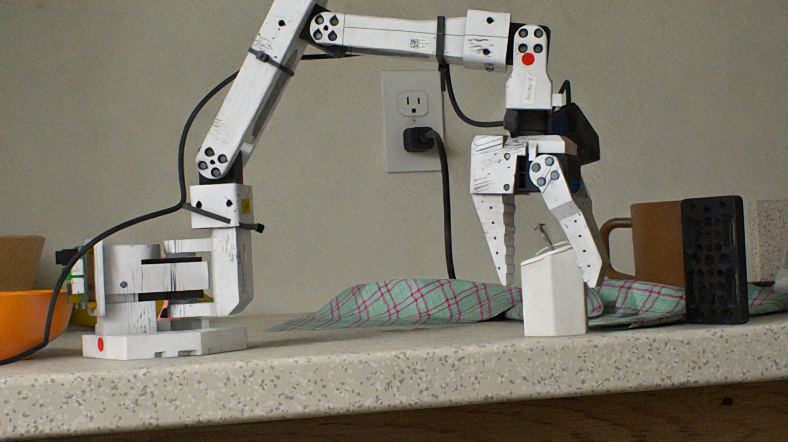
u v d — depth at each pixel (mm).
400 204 1655
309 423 988
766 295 1140
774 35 1784
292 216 1622
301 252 1624
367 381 917
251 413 897
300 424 986
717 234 1022
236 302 983
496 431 1023
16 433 861
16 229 1544
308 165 1628
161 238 1584
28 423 862
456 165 1674
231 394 894
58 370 892
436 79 1664
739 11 1773
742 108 1771
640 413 1052
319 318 1398
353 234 1640
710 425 1066
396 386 922
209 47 1602
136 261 982
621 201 1726
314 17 977
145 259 989
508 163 973
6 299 969
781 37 1787
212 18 1604
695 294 1046
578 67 1716
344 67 1642
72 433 870
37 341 998
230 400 894
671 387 974
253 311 1608
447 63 1014
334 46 986
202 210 977
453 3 1677
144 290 984
